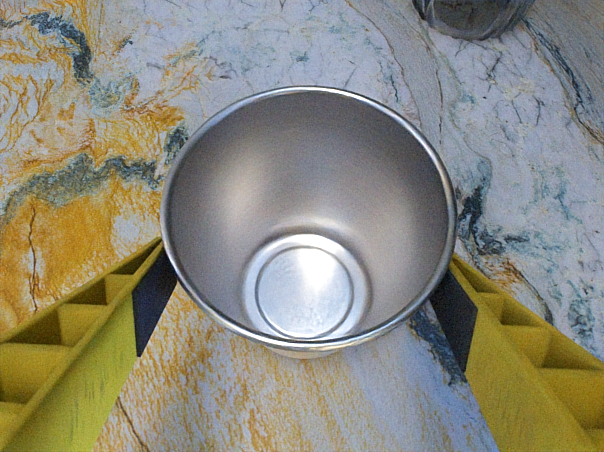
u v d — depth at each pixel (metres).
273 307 0.188
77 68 0.238
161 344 0.183
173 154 0.218
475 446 0.170
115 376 0.093
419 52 0.246
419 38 0.250
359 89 0.235
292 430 0.171
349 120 0.145
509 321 0.105
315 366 0.180
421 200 0.140
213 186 0.148
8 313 0.187
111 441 0.168
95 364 0.083
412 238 0.148
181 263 0.117
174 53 0.243
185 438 0.169
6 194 0.208
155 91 0.233
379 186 0.159
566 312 0.191
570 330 0.188
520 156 0.221
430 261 0.126
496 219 0.207
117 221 0.204
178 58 0.242
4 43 0.245
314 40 0.248
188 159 0.131
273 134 0.151
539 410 0.074
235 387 0.177
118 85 0.234
